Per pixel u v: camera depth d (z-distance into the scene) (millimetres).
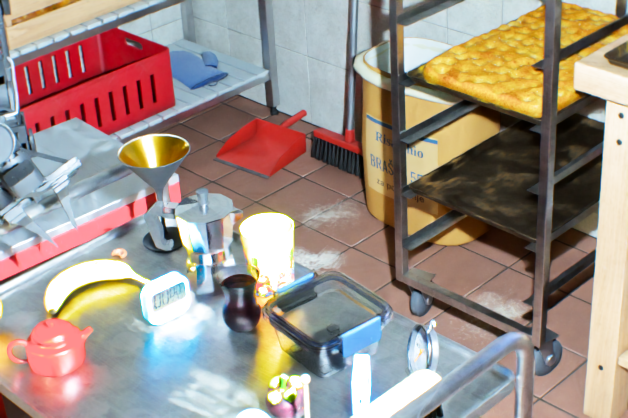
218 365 1752
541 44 2961
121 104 3887
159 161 2012
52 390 1721
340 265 3508
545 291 2836
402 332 1796
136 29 4394
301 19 4106
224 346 1790
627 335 2750
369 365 1641
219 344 1795
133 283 1946
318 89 4189
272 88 4301
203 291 1899
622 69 2396
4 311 1897
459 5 3577
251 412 1566
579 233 3586
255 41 4330
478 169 3134
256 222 1860
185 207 1864
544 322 2883
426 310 3264
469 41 2994
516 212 2942
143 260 2002
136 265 1990
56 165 2306
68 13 3624
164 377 1734
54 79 4152
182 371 1744
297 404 1609
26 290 1944
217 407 1671
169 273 1835
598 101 3353
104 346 1805
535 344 2914
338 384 1700
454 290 3369
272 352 1771
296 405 1608
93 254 2026
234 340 1801
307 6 4058
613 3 3186
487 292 3353
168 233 2044
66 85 4196
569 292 3333
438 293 3095
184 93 4133
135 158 1997
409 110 3400
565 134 3274
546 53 2538
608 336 2737
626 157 2501
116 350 1795
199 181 3981
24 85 4073
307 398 1556
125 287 1937
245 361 1756
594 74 2413
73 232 2139
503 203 2982
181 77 4223
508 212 2944
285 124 4143
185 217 1843
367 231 3658
